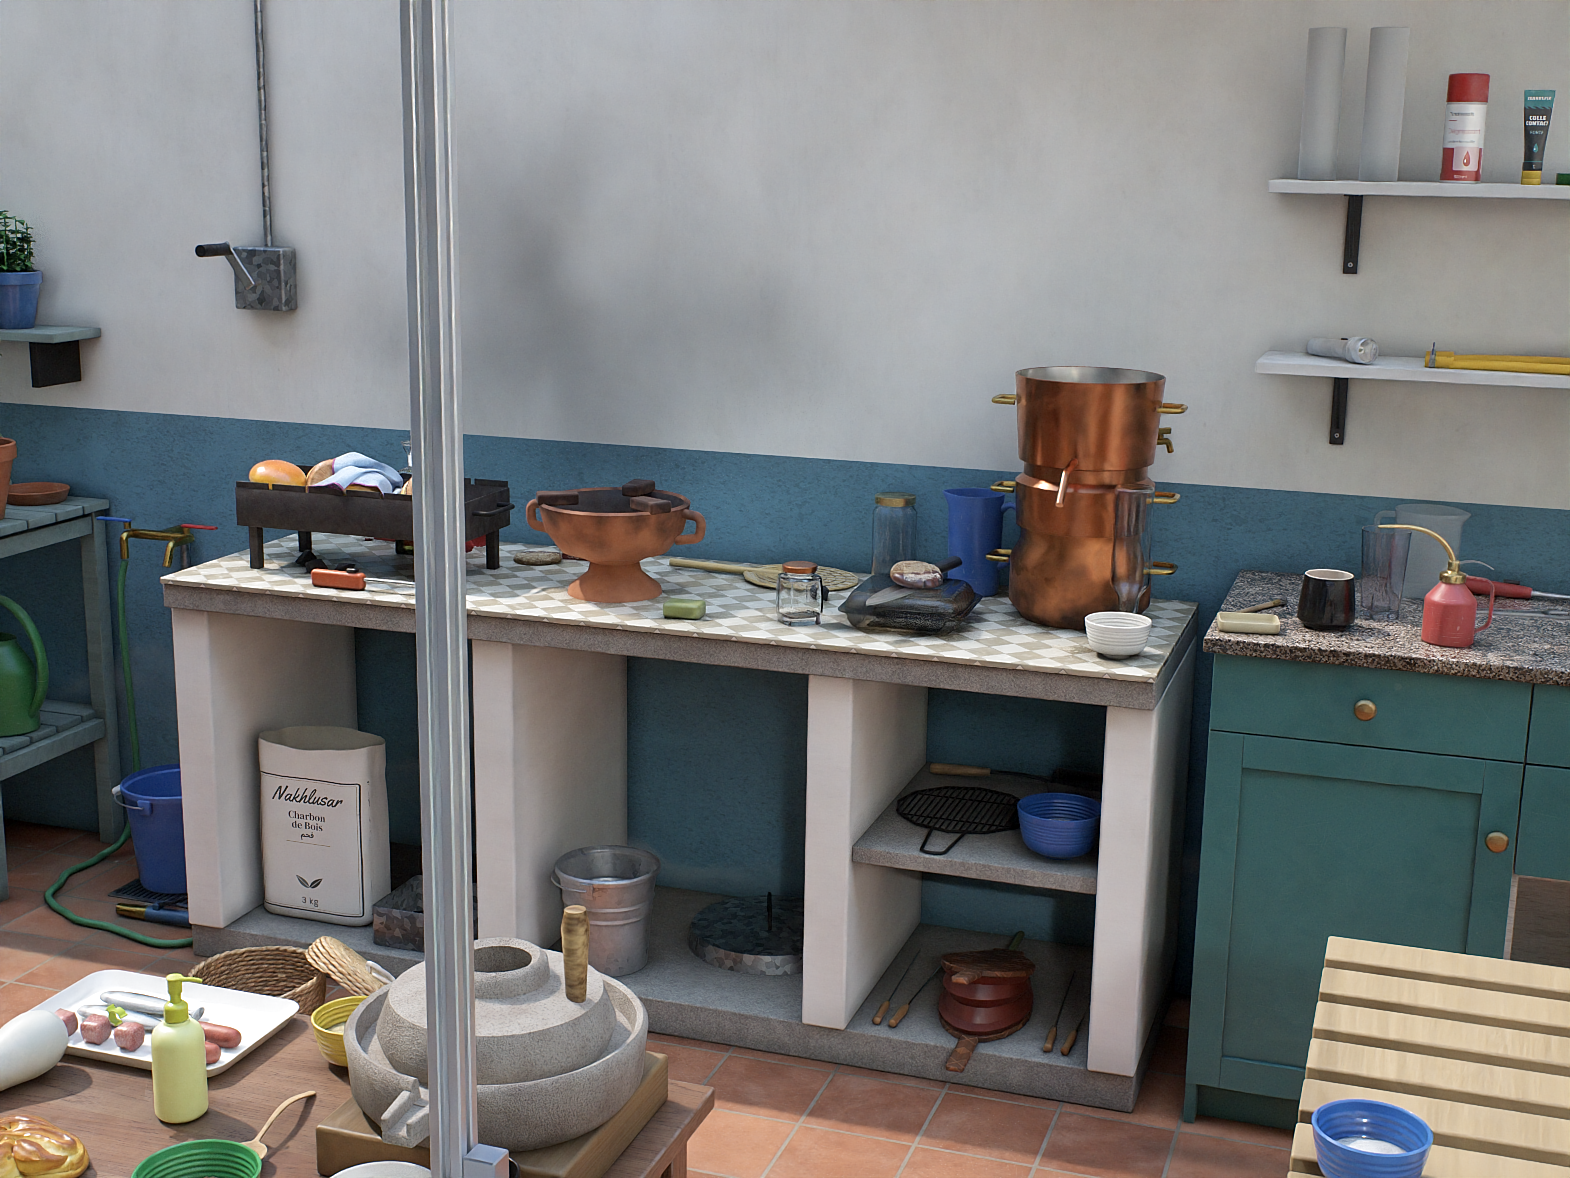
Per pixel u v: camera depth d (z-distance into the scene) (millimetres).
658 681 4017
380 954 3749
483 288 3962
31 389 4373
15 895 4187
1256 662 3071
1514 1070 1711
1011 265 3605
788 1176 3098
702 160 3756
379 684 4237
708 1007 3540
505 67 3847
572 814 3829
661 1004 3570
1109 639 3177
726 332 3812
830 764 3351
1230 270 3481
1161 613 3528
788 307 3761
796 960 3686
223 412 4222
